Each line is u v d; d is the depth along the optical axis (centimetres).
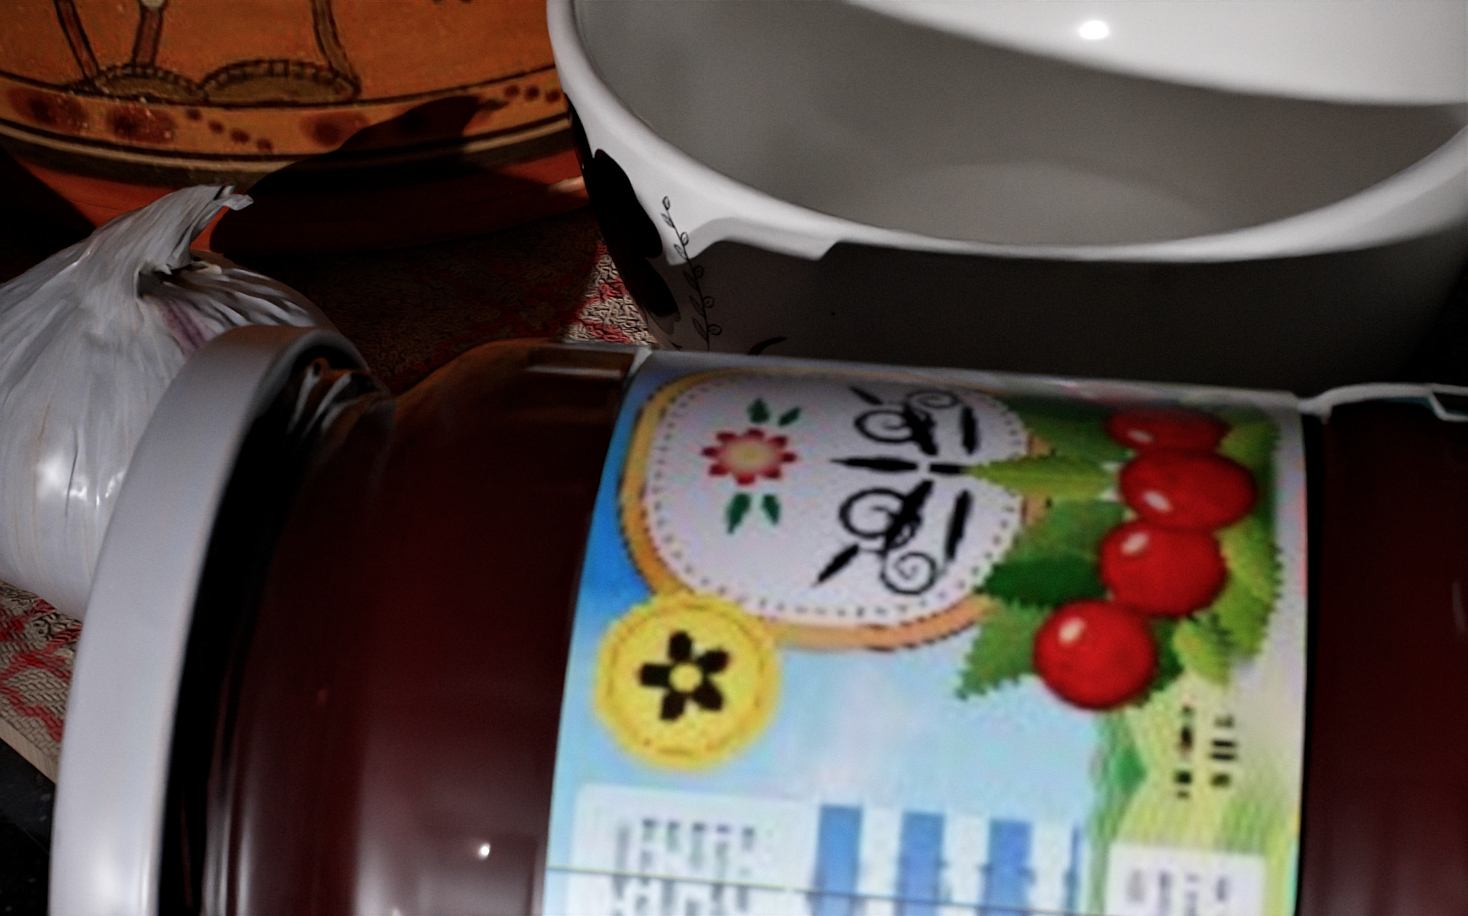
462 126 39.2
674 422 24.4
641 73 36.9
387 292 40.0
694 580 23.1
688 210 31.5
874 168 39.4
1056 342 30.5
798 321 31.4
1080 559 23.0
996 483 23.6
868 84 39.7
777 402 24.7
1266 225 30.1
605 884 22.4
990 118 39.9
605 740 22.6
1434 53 36.1
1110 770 22.1
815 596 22.9
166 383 32.4
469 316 39.6
